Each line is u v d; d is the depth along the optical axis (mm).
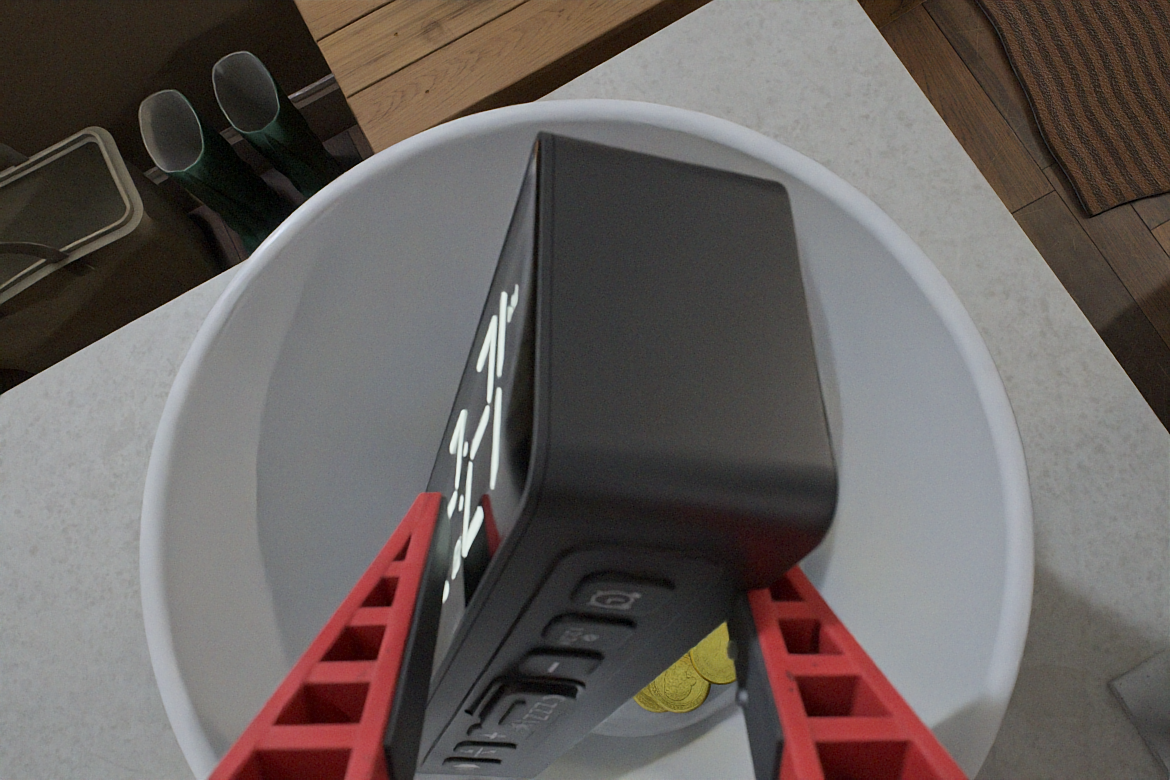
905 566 411
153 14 1305
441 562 159
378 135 1218
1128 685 616
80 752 679
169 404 336
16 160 1381
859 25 742
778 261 145
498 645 164
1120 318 1524
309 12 1265
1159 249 1542
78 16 1247
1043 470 658
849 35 741
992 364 311
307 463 438
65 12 1231
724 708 637
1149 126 1580
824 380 473
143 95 1432
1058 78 1613
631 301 132
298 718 125
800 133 728
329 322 404
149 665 688
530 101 1310
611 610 144
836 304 396
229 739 325
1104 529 646
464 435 192
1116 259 1545
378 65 1239
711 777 488
